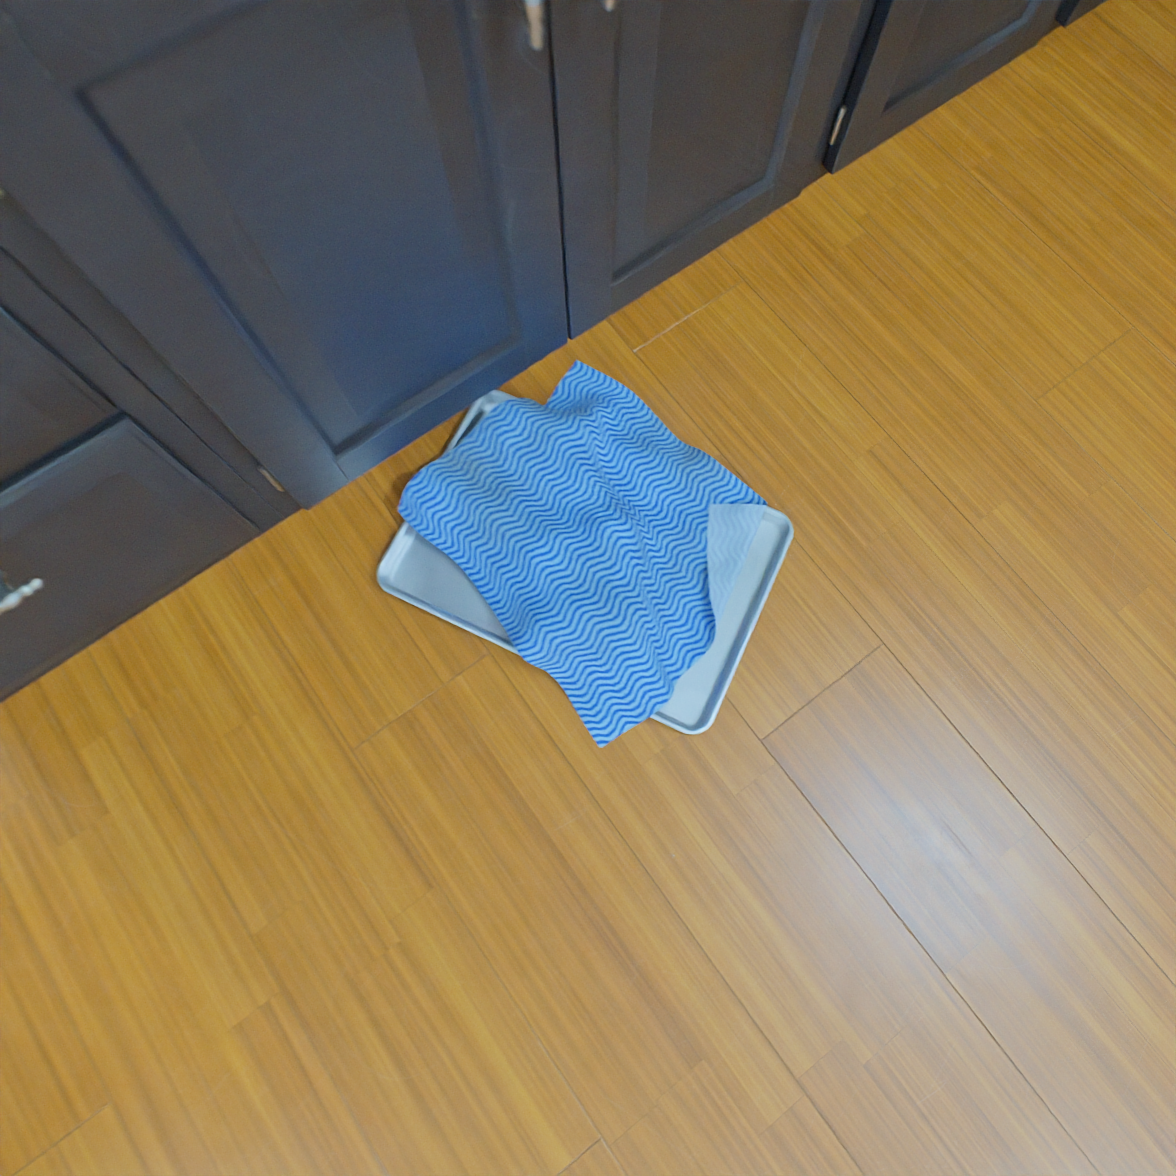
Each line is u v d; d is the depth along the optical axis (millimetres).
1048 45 1245
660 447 1033
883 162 1178
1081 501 1026
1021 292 1115
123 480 661
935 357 1085
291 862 897
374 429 838
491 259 740
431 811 914
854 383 1072
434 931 878
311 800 917
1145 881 895
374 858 899
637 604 915
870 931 879
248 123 484
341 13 468
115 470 647
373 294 672
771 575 973
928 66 947
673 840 906
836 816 914
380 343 729
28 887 889
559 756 932
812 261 1128
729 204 920
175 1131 823
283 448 761
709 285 1115
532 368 1077
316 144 525
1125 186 1168
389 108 537
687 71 690
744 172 879
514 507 945
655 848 903
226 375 638
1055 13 1076
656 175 783
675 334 1093
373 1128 824
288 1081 836
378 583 990
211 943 873
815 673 961
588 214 763
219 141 482
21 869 894
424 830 908
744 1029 851
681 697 951
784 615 981
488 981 864
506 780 924
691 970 868
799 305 1107
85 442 621
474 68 554
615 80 645
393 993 860
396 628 974
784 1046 847
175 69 439
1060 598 988
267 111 486
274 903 885
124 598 794
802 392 1068
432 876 894
